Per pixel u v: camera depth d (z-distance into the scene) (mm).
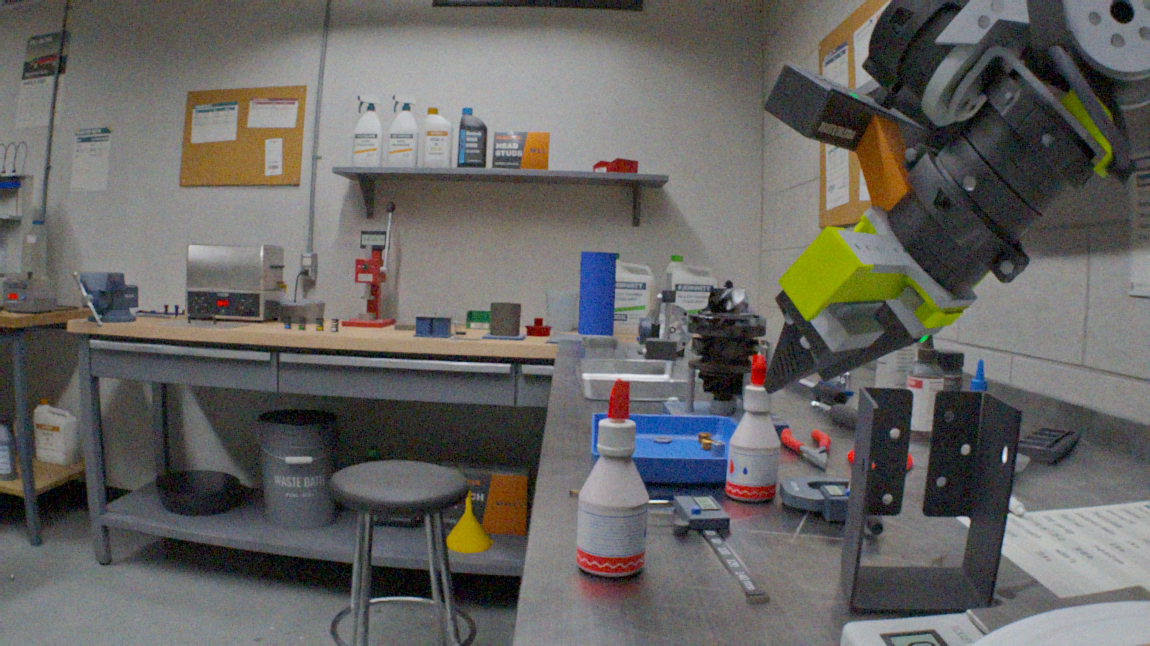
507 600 2509
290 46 2881
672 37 2885
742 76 2892
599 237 2918
